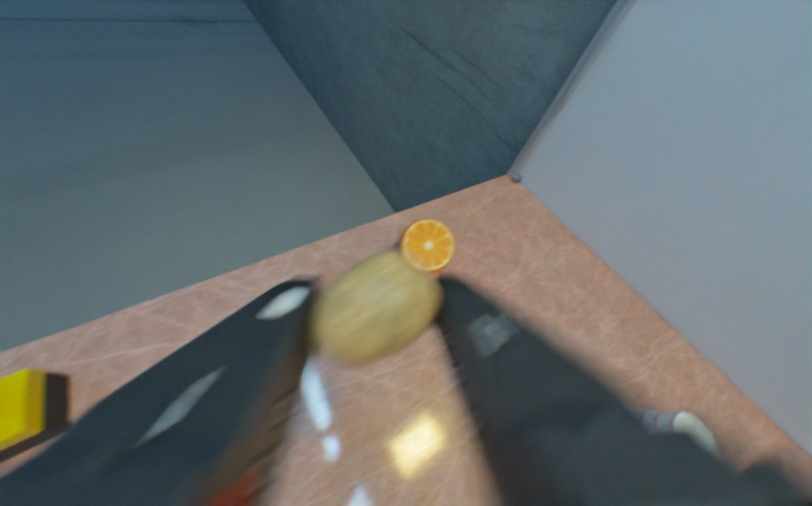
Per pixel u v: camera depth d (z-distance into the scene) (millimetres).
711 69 376
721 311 461
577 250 604
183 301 392
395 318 83
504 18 632
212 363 62
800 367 407
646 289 546
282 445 65
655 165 465
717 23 358
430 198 1176
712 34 365
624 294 555
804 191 349
